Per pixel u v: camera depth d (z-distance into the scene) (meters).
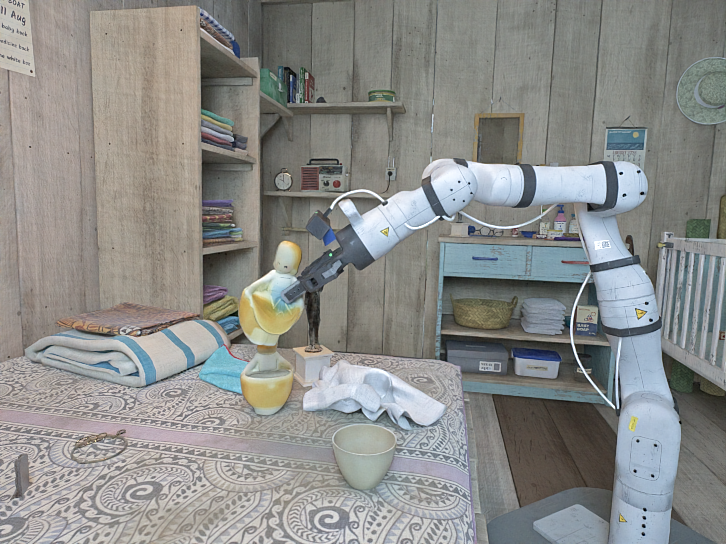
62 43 1.438
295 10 2.903
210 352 1.243
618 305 0.807
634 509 0.808
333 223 3.000
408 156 2.869
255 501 0.663
